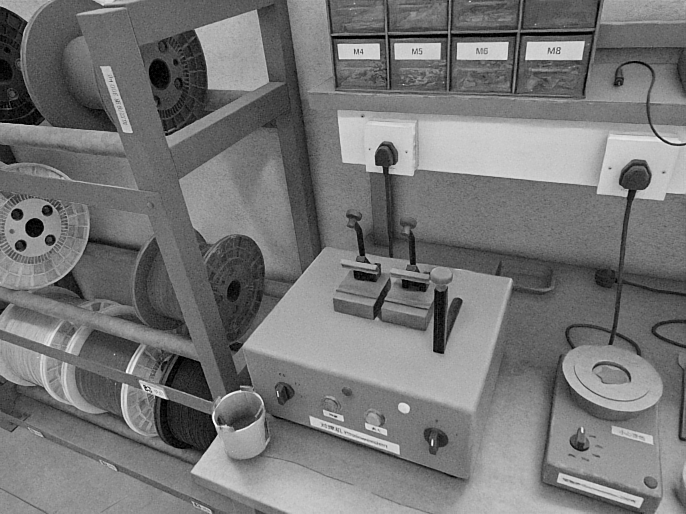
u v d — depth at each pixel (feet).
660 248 3.378
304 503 2.361
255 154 4.414
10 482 5.842
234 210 4.916
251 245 4.447
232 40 3.884
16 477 5.891
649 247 3.405
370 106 2.764
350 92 2.781
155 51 3.250
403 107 2.686
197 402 3.880
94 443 6.191
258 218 4.836
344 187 4.204
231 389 3.686
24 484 5.801
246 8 3.138
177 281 3.113
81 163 5.529
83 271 6.817
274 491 2.426
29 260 5.130
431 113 2.639
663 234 3.319
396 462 2.492
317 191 4.349
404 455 2.411
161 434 4.991
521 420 2.625
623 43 2.729
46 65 3.258
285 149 4.034
